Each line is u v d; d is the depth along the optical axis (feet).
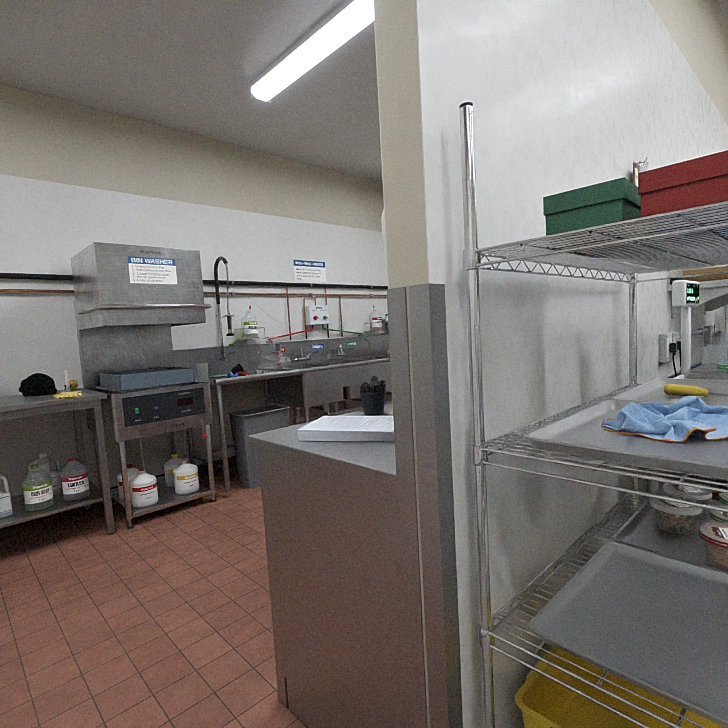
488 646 2.994
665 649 2.726
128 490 9.726
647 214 2.510
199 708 4.919
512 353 3.470
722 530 3.646
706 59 8.042
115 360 11.379
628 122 5.201
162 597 7.085
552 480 4.017
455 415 2.969
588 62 4.358
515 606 3.383
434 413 2.808
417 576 3.057
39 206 10.461
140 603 6.957
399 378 2.991
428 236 2.732
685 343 5.466
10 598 7.306
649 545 3.954
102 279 9.205
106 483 9.449
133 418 9.679
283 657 4.803
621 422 3.026
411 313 2.860
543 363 3.840
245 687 5.175
